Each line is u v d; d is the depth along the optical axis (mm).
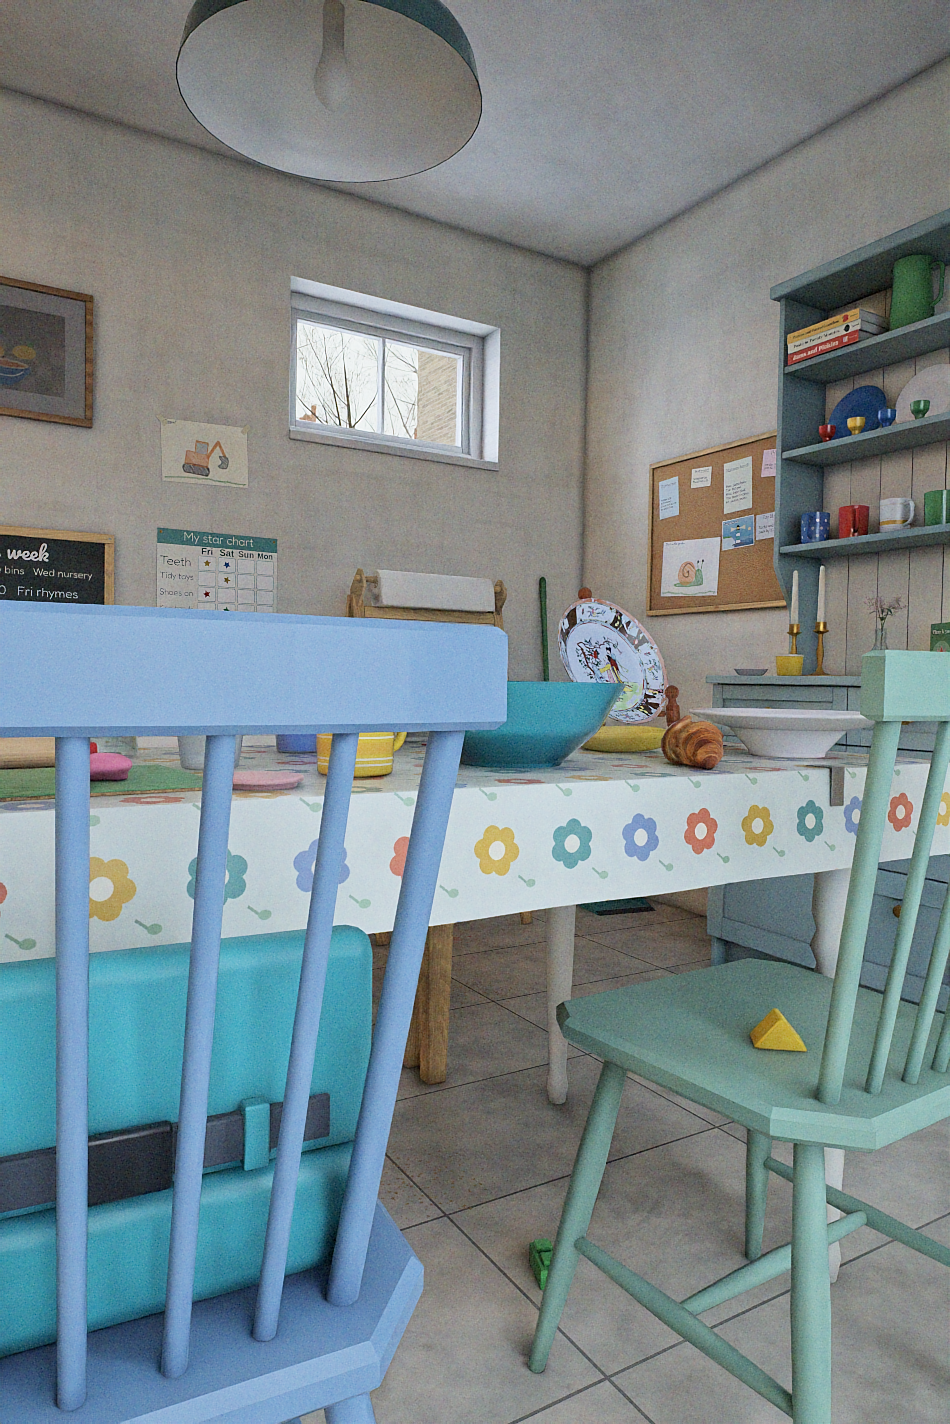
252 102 1353
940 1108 914
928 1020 924
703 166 3241
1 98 2871
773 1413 1094
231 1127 571
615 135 3066
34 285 2914
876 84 2784
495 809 898
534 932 3171
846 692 2396
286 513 3386
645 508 3745
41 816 690
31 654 408
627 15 2514
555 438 3996
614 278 3908
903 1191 1581
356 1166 579
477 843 887
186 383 3187
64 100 2929
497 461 3850
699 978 1264
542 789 927
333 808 499
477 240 3764
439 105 1351
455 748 538
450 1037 2228
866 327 2648
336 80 1221
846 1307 1283
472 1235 1435
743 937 2689
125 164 3063
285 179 3344
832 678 2413
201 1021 485
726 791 1060
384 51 1336
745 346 3299
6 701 404
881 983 2309
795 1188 902
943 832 1270
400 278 3592
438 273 3677
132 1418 500
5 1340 527
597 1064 2085
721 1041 1042
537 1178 1603
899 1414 1096
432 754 538
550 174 3309
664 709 3651
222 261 3237
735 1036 1058
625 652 1791
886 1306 1287
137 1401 512
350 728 484
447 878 867
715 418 3421
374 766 955
